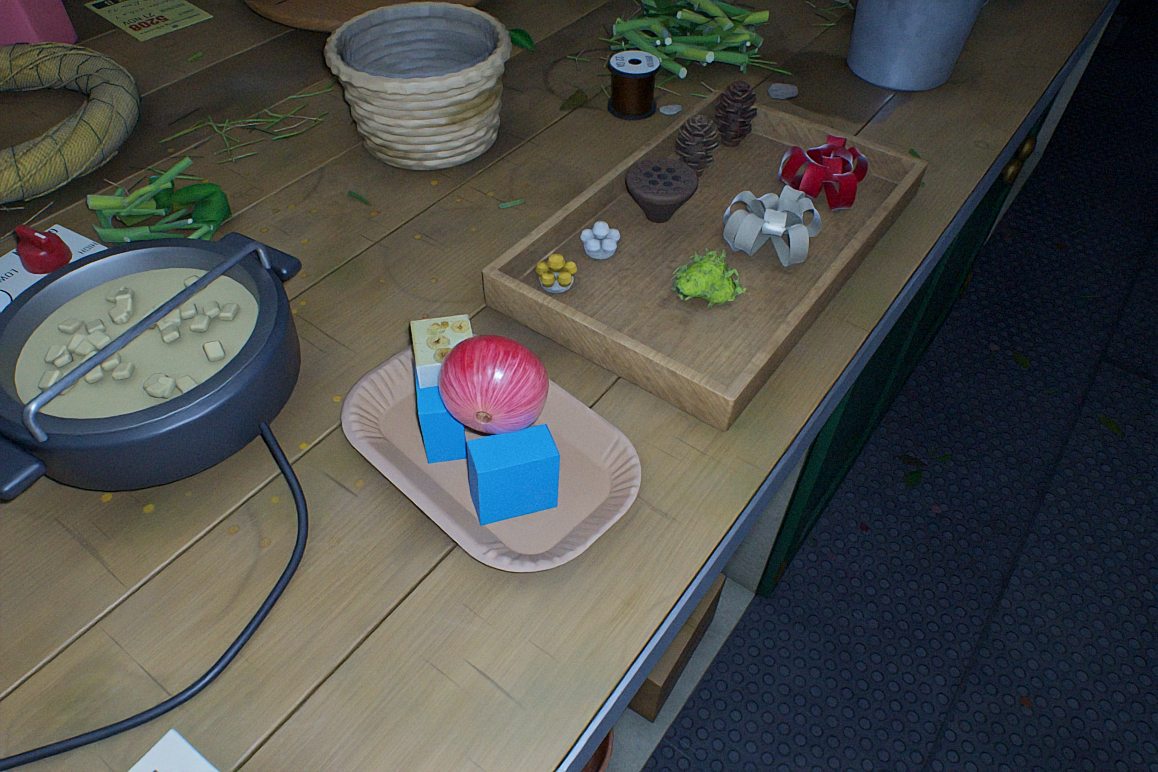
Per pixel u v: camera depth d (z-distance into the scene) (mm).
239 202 729
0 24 860
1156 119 2595
